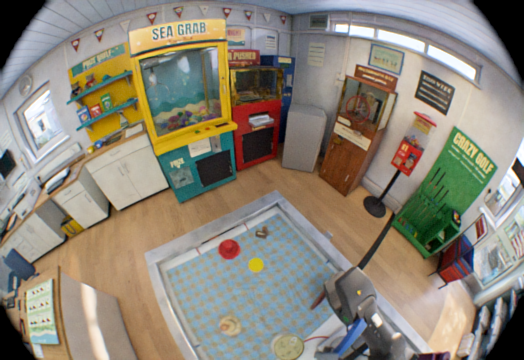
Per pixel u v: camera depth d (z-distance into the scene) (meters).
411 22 0.470
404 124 1.225
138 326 0.764
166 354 0.648
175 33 0.709
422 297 0.843
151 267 0.532
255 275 0.583
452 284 0.763
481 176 0.503
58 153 0.885
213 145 1.584
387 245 1.386
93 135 1.179
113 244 1.293
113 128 1.331
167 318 0.394
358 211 1.752
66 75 0.522
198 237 0.660
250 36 1.564
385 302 0.417
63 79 0.517
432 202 1.159
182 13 0.935
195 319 0.434
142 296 0.981
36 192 0.638
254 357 0.343
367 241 1.451
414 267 1.125
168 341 0.743
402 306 0.859
